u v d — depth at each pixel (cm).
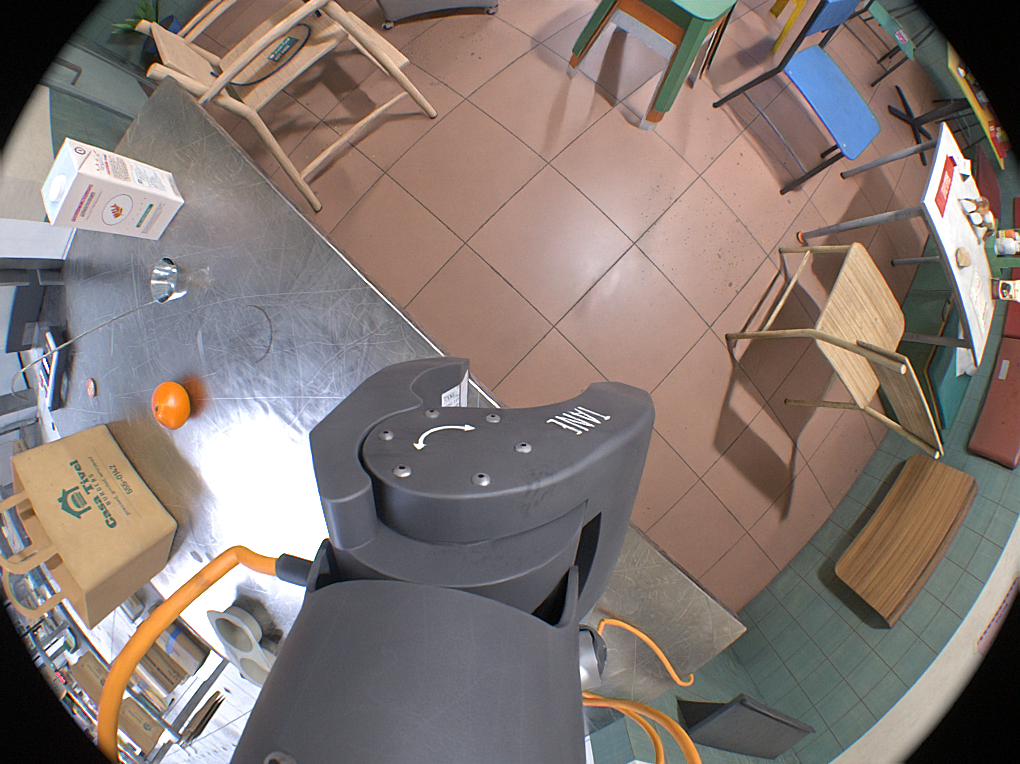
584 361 135.3
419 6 104.0
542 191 127.9
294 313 39.1
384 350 39.6
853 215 125.2
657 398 136.8
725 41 115.5
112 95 57.6
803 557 141.0
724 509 142.6
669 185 126.8
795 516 143.6
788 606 127.6
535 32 118.2
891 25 63.4
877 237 126.0
